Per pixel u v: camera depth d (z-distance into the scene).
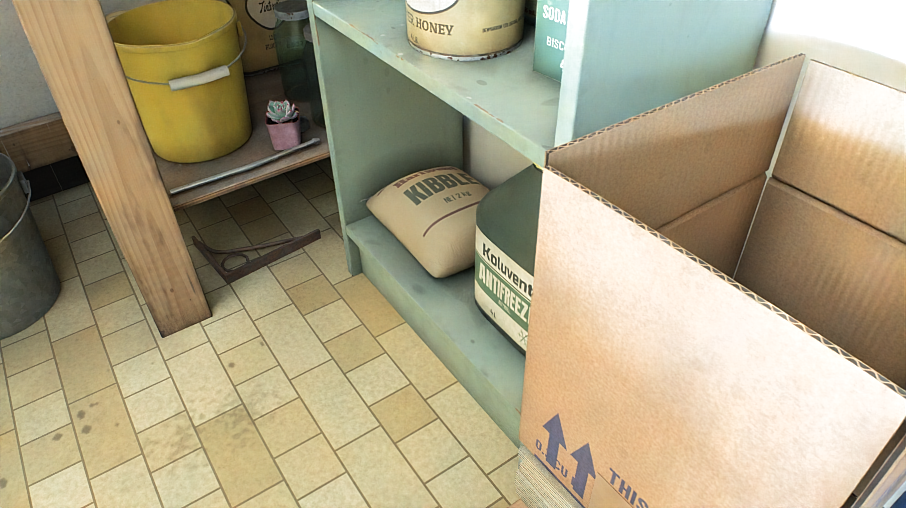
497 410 0.890
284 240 1.212
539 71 0.648
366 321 1.070
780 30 0.596
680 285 0.301
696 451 0.336
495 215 0.783
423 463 0.867
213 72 0.957
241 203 1.329
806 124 0.499
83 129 0.792
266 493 0.834
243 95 1.067
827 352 0.246
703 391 0.315
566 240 0.364
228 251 1.190
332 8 0.802
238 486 0.842
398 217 0.978
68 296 1.121
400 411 0.932
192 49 0.922
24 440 0.894
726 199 0.521
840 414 0.251
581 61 0.461
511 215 0.761
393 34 0.734
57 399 0.949
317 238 1.232
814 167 0.507
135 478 0.850
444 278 0.973
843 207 0.498
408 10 0.682
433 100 1.038
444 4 0.639
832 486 0.268
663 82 0.535
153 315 1.007
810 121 0.495
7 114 1.232
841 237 0.509
